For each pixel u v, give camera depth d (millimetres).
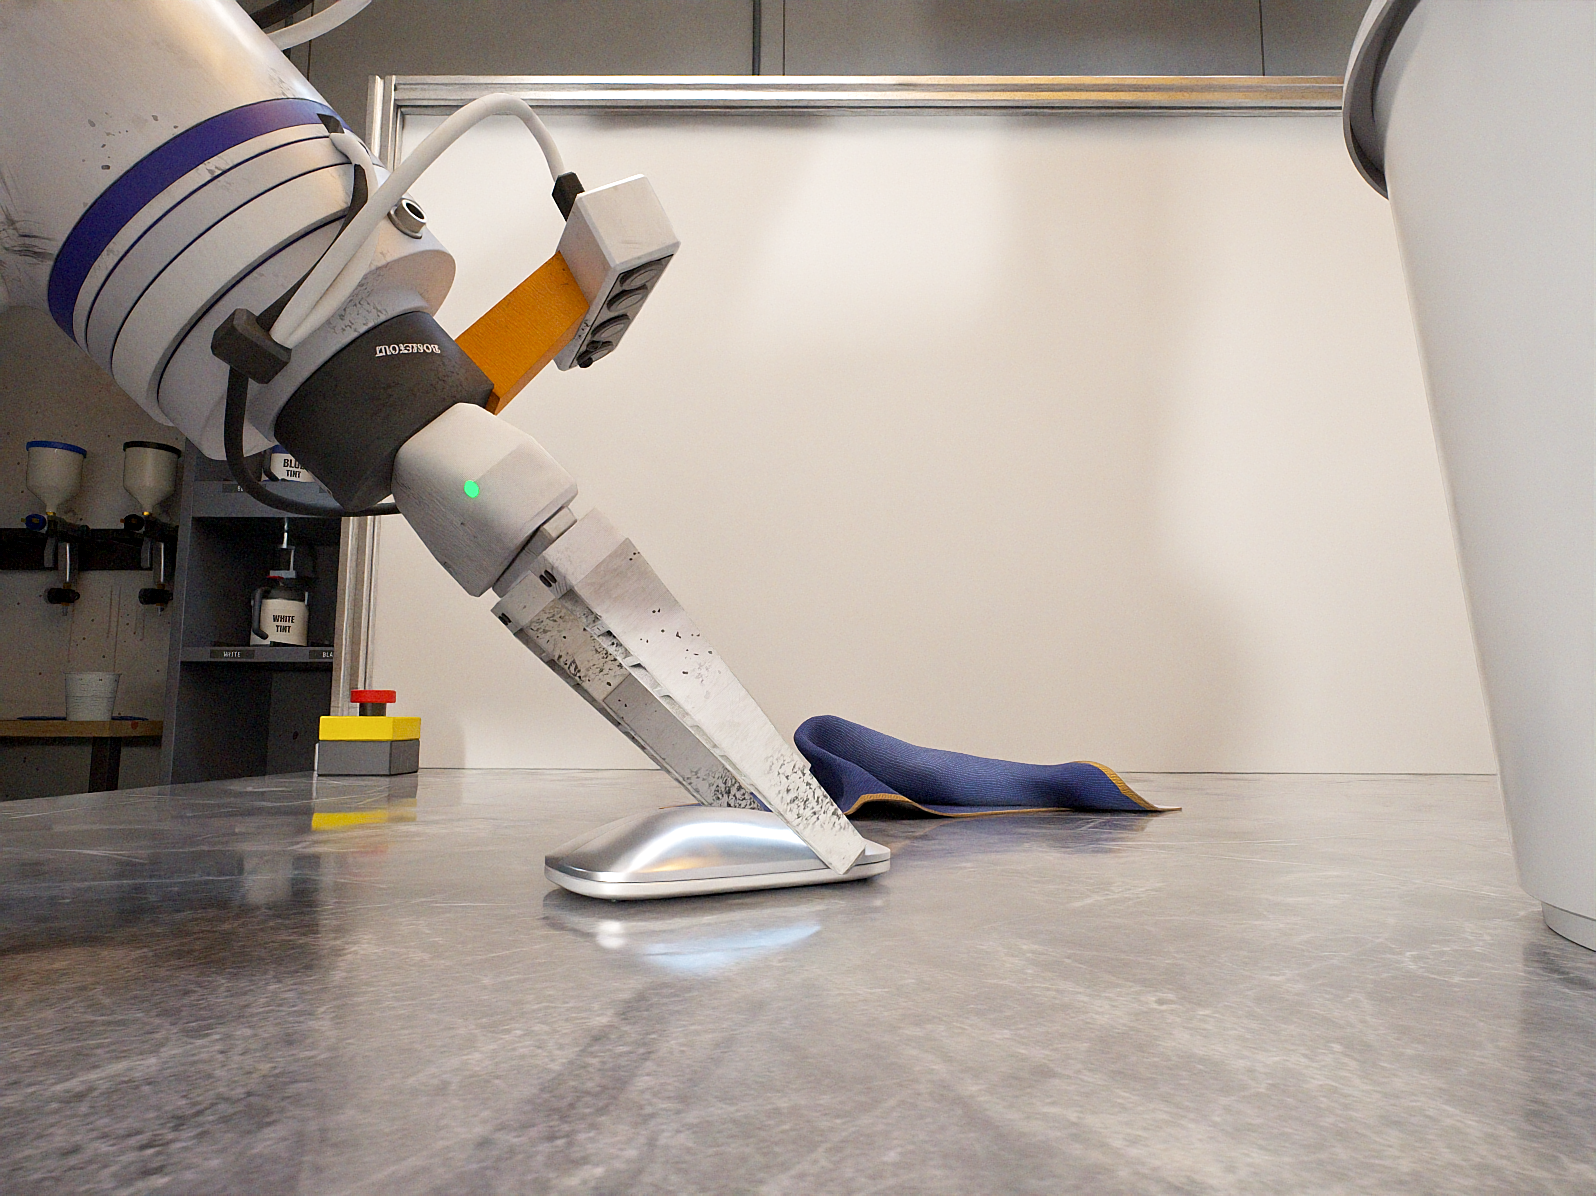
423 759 1056
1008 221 1121
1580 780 224
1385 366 1099
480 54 2557
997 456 1090
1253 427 1092
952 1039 166
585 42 2559
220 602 2138
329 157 270
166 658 2386
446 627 1072
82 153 244
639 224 301
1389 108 281
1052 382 1099
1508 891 315
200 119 251
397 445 281
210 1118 131
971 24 2554
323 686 2340
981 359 1102
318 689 2339
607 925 256
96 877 327
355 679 1036
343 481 287
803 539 1080
